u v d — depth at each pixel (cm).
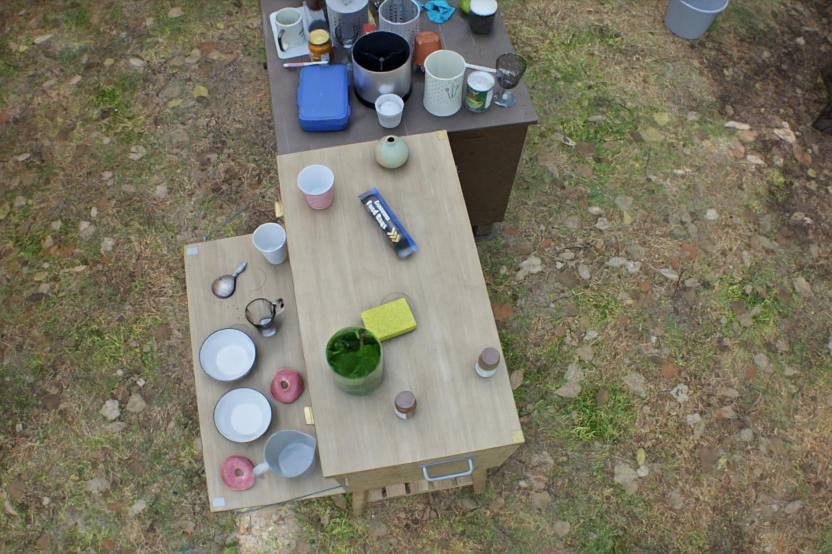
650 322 275.8
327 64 204.2
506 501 250.2
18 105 313.7
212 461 185.1
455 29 221.2
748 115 314.1
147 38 328.0
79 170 299.6
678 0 311.6
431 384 153.1
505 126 208.6
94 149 303.8
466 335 157.2
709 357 270.2
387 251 164.5
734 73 323.5
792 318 276.8
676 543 244.1
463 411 150.9
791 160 305.5
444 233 166.3
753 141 308.5
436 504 249.7
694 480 252.4
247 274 205.1
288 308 201.4
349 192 170.2
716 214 294.0
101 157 302.4
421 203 169.2
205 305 201.5
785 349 271.6
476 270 163.0
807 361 269.8
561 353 270.9
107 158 302.1
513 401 151.8
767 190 299.3
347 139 205.0
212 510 180.2
